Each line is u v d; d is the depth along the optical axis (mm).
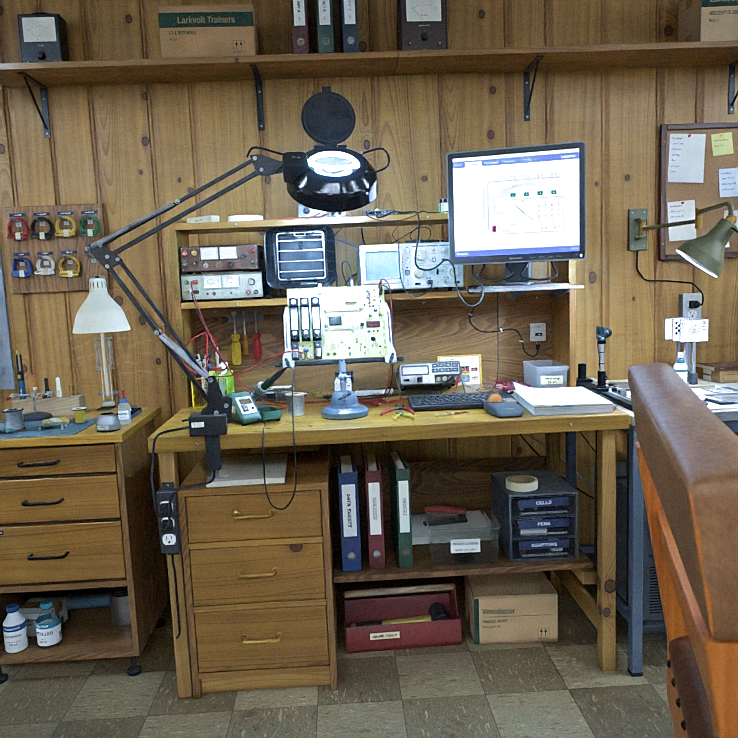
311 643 1984
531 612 2204
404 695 1967
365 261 2170
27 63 2255
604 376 2173
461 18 2493
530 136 2554
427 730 1811
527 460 2499
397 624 2198
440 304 2406
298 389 2440
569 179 1990
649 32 2525
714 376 2372
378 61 2335
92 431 2045
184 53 2278
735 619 518
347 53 2291
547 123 2551
